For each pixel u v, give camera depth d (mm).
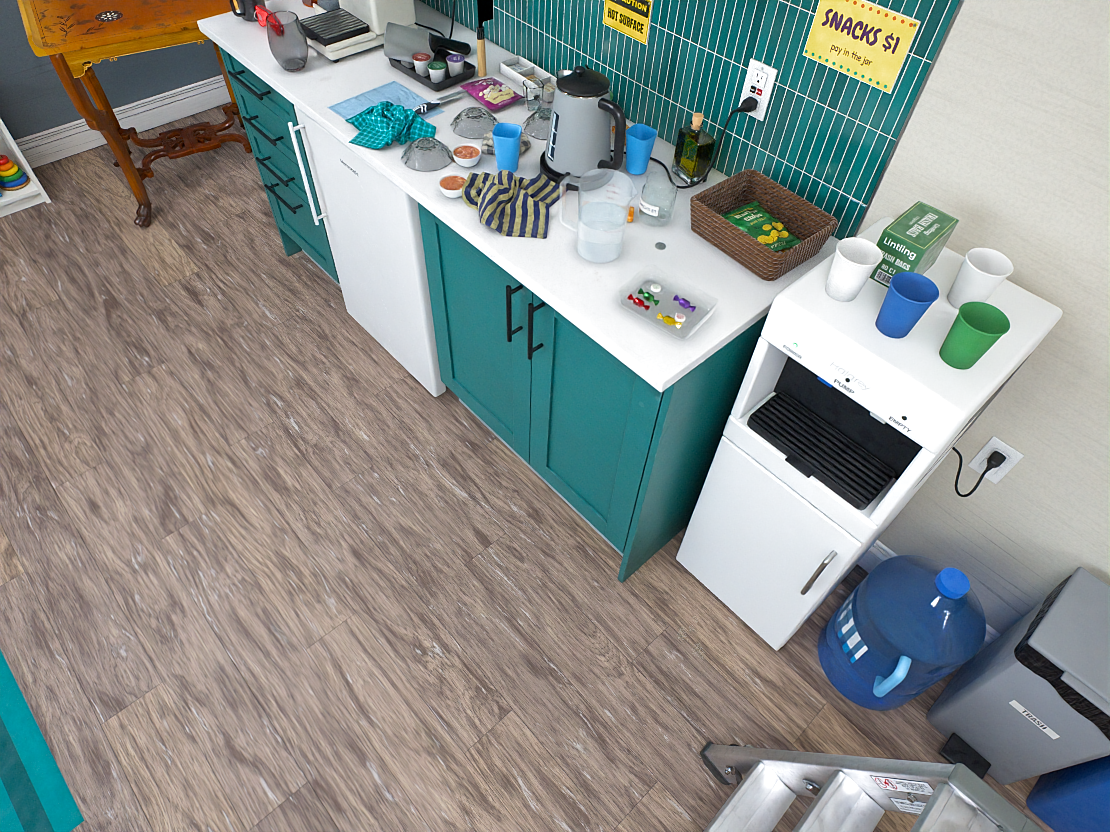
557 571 2036
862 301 1257
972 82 1223
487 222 1528
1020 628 1593
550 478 2014
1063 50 1106
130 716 1751
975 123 1253
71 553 2015
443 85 1911
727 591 1929
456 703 1799
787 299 1253
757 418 1494
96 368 2447
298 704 1783
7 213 2947
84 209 2992
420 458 2263
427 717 1775
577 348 1549
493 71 2001
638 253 1521
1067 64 1111
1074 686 1351
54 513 2092
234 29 2103
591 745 1749
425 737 1746
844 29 1333
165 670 1823
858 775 1211
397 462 2251
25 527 2061
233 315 2633
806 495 1475
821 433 1479
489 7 1864
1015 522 1618
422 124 1772
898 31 1265
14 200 2920
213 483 2177
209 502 2135
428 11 2229
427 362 2241
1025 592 1698
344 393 2419
